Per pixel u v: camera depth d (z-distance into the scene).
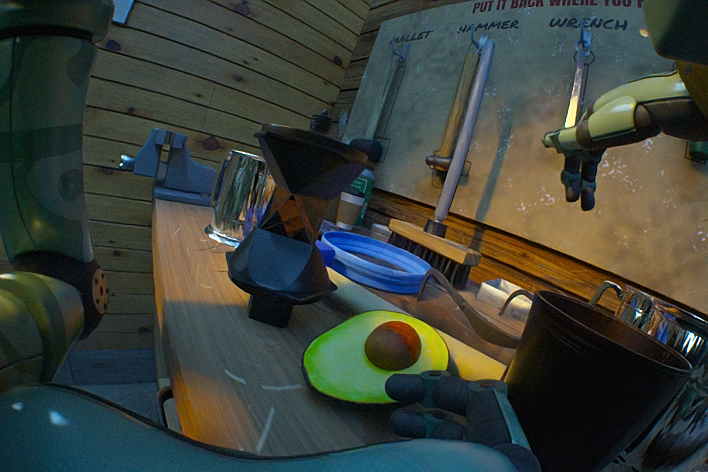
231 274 0.171
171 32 0.609
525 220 0.518
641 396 0.062
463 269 0.473
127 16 0.499
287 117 0.973
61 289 0.099
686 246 0.285
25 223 0.090
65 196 0.106
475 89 0.469
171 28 0.603
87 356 0.711
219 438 0.097
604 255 0.398
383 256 0.511
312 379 0.130
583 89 0.426
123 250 0.739
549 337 0.098
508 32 0.546
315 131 0.177
